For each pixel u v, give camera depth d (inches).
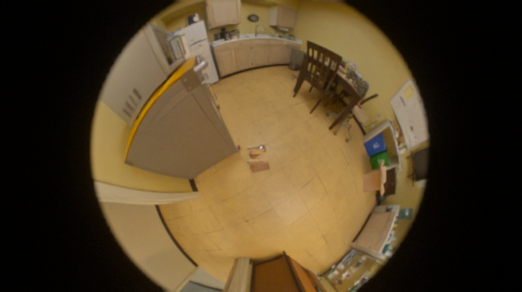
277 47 42.94
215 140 20.28
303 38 30.24
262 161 35.68
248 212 30.75
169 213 25.28
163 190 13.67
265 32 33.11
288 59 59.46
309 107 47.73
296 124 43.20
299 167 36.57
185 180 27.90
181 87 6.18
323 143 40.18
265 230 27.89
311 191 33.10
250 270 12.07
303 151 38.79
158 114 5.95
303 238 25.03
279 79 57.18
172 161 14.93
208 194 32.47
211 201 31.54
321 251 18.41
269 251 23.13
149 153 7.83
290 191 33.49
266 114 44.79
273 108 46.21
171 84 4.75
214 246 22.52
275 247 24.09
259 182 34.78
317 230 25.85
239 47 34.60
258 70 62.77
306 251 20.87
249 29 26.29
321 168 36.20
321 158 37.71
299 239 25.05
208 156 24.22
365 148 39.14
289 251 22.37
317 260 14.66
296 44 39.56
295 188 33.83
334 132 40.78
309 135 41.40
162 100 5.20
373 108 22.07
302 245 23.23
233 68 51.61
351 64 16.78
